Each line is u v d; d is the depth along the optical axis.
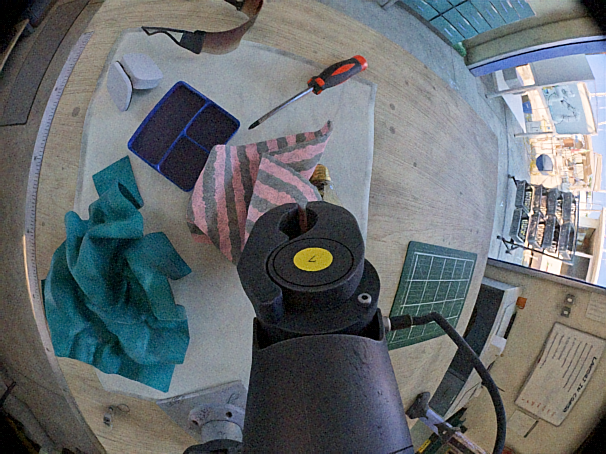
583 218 2.783
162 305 0.163
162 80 0.194
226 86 0.226
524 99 2.736
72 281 0.163
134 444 0.205
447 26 1.333
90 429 0.163
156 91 0.195
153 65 0.175
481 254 0.483
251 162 0.247
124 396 0.206
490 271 1.585
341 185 0.296
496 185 0.489
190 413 0.235
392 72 0.310
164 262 0.190
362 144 0.301
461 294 0.459
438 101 0.359
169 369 0.218
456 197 0.402
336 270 0.095
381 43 0.297
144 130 0.194
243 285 0.100
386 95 0.310
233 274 0.258
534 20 0.659
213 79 0.218
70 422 0.621
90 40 0.130
